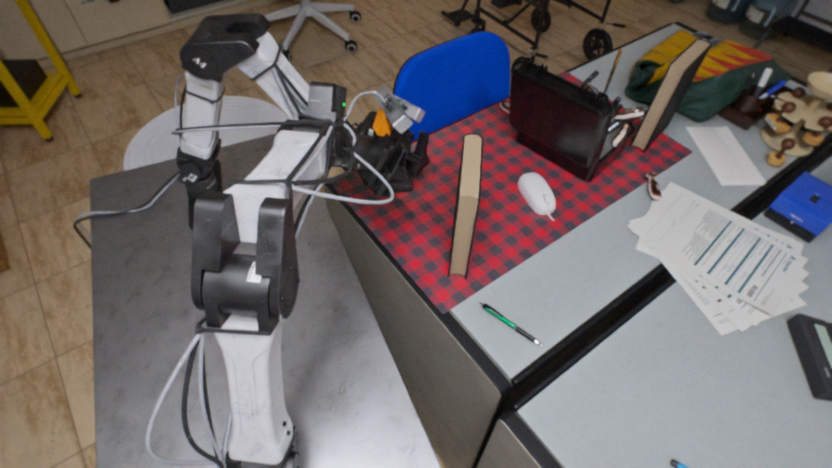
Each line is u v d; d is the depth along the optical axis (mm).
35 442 1454
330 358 830
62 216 2021
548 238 1051
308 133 635
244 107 2024
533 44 2474
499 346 886
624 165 1207
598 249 1036
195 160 944
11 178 2155
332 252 975
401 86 1293
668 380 852
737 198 1143
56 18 2566
